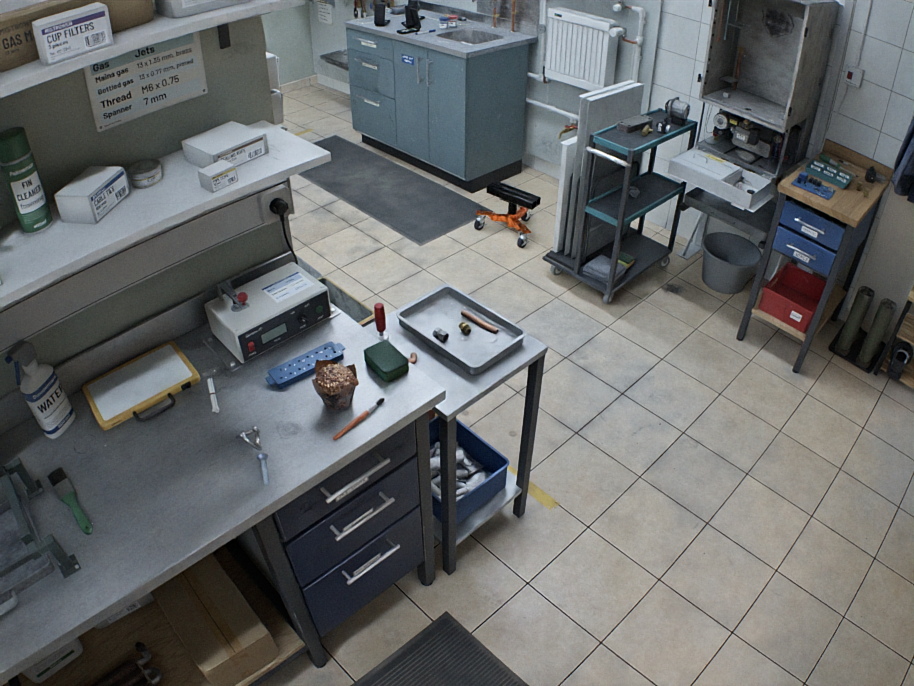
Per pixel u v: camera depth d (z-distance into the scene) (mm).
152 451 1263
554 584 1970
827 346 2855
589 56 3246
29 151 995
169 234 1371
